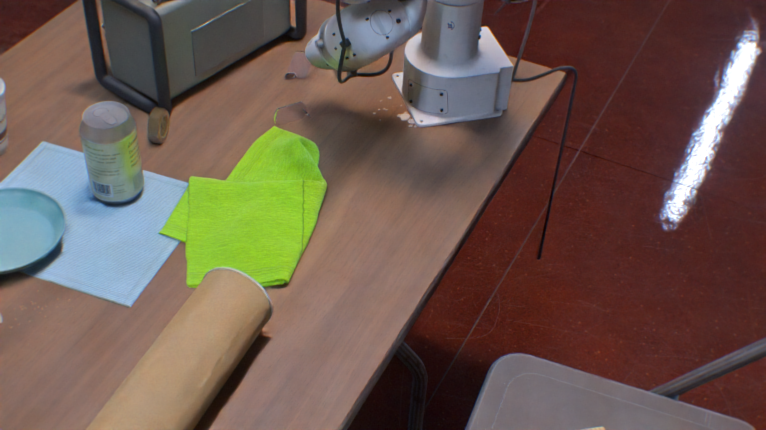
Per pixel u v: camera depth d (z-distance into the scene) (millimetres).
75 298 1199
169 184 1348
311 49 1380
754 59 2989
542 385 1510
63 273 1223
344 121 1468
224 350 1067
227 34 1486
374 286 1234
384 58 1589
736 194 2542
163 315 1186
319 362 1146
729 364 1438
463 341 2155
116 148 1248
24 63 1537
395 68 1571
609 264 2342
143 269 1234
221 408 1094
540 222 2436
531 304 2241
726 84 2889
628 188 2541
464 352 2133
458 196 1361
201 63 1470
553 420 1465
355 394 1116
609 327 2202
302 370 1136
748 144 2692
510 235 2398
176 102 1484
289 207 1299
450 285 2272
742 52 3013
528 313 2221
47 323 1170
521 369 1532
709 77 2911
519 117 1494
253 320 1108
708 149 2669
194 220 1288
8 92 1483
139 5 1340
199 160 1391
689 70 2932
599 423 1465
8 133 1415
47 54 1557
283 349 1157
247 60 1569
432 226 1316
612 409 1484
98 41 1454
